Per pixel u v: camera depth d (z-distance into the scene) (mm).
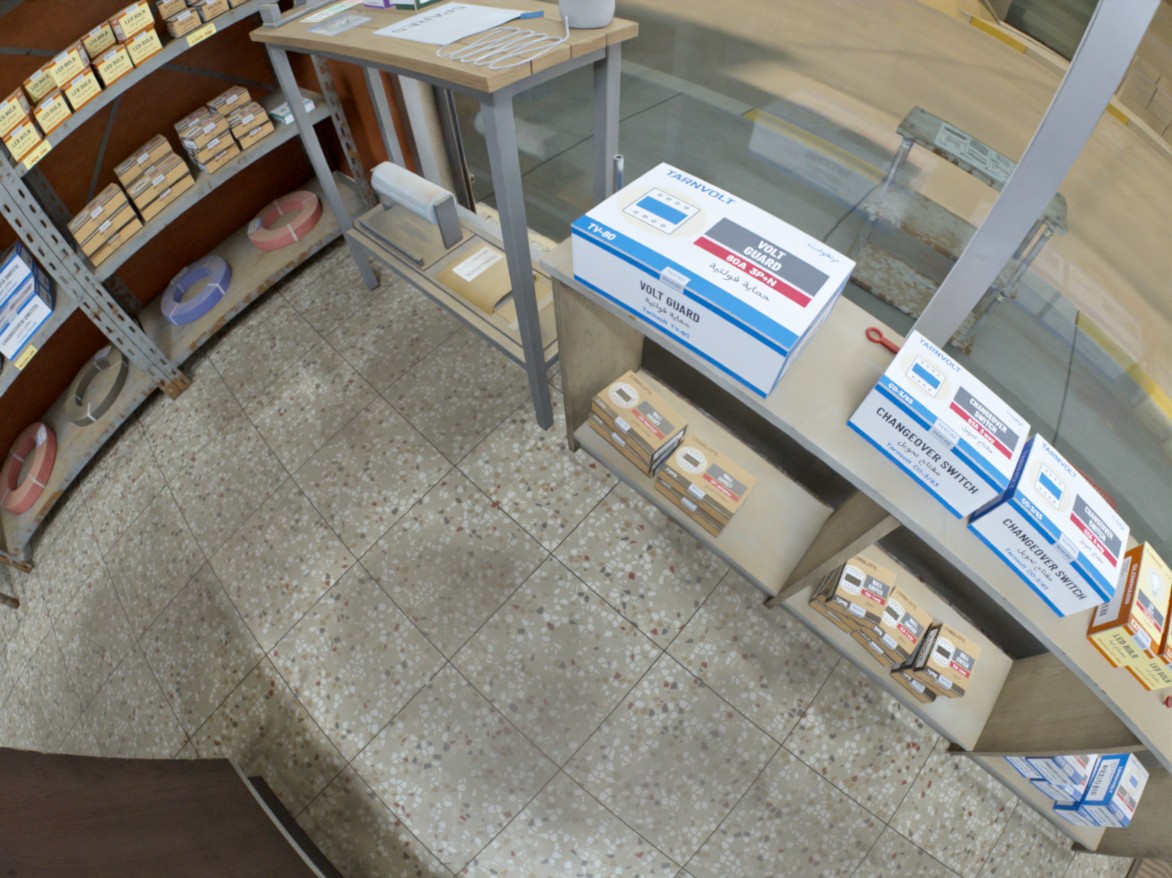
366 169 1401
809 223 1528
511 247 697
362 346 1285
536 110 1841
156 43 607
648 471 966
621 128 1768
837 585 813
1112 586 373
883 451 530
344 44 531
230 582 1001
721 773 862
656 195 586
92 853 300
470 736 889
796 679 937
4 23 349
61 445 1032
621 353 1004
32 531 937
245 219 1399
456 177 1387
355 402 1208
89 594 958
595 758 876
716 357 567
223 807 608
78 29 538
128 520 1055
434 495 1102
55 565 983
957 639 760
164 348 1170
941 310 594
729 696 926
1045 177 373
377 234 1127
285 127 1024
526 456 1145
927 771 839
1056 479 426
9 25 364
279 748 853
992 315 1387
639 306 593
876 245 1449
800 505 1001
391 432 1170
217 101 930
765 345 499
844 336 606
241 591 993
